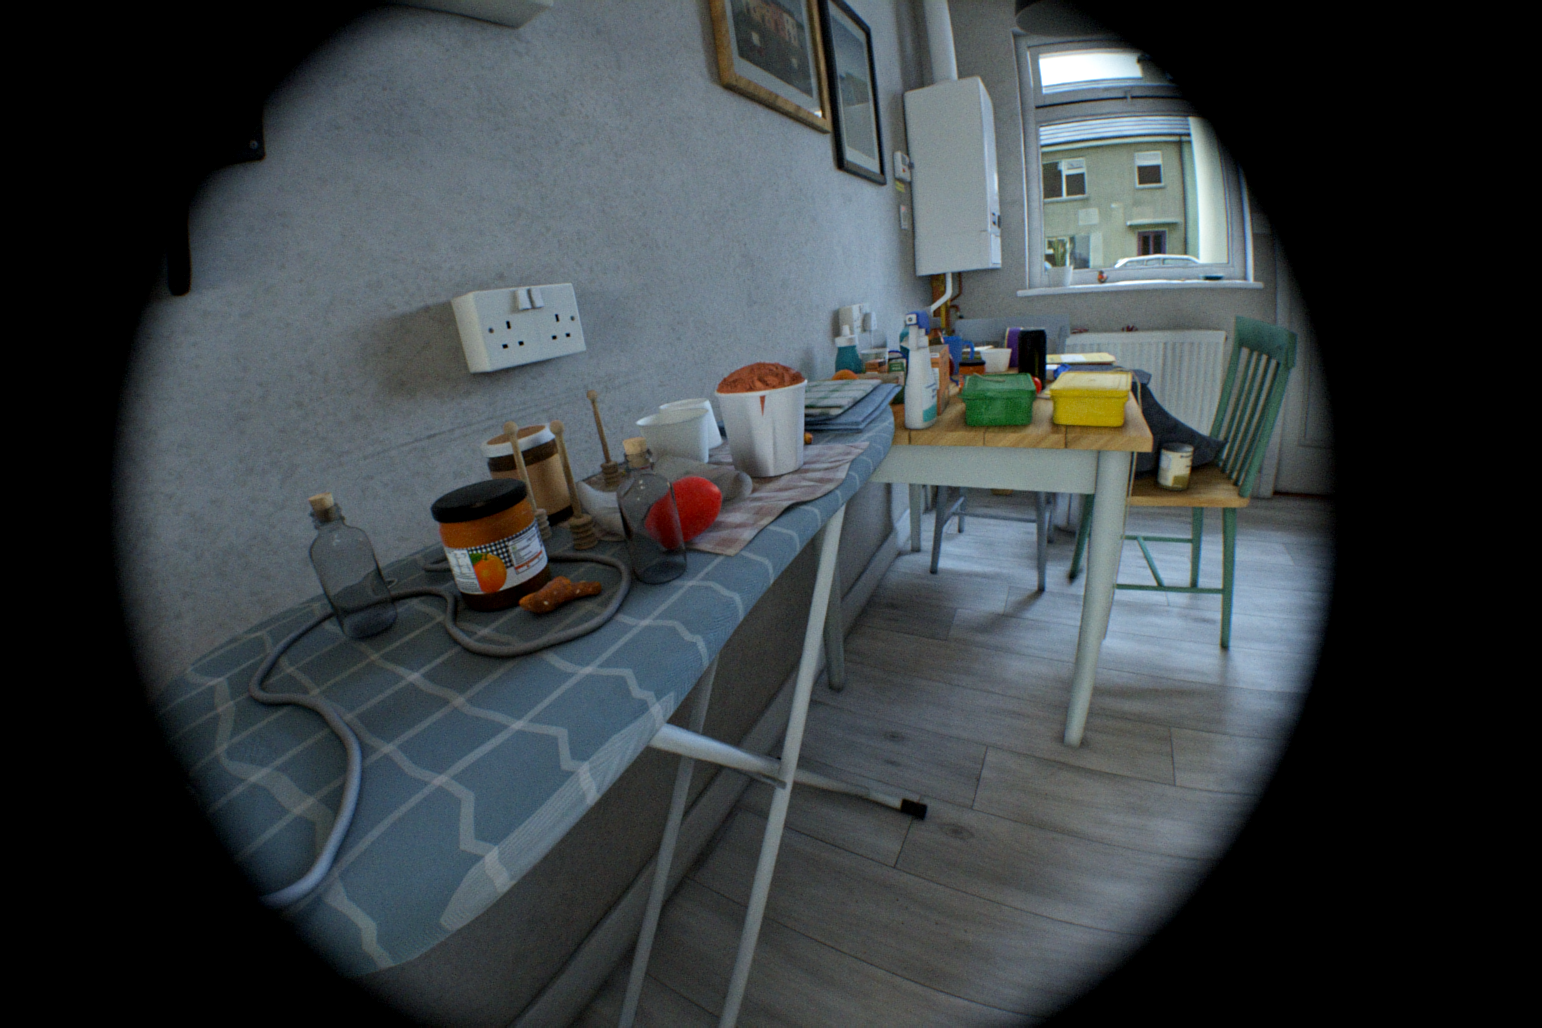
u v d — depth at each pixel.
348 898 0.168
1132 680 1.291
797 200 1.234
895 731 1.291
